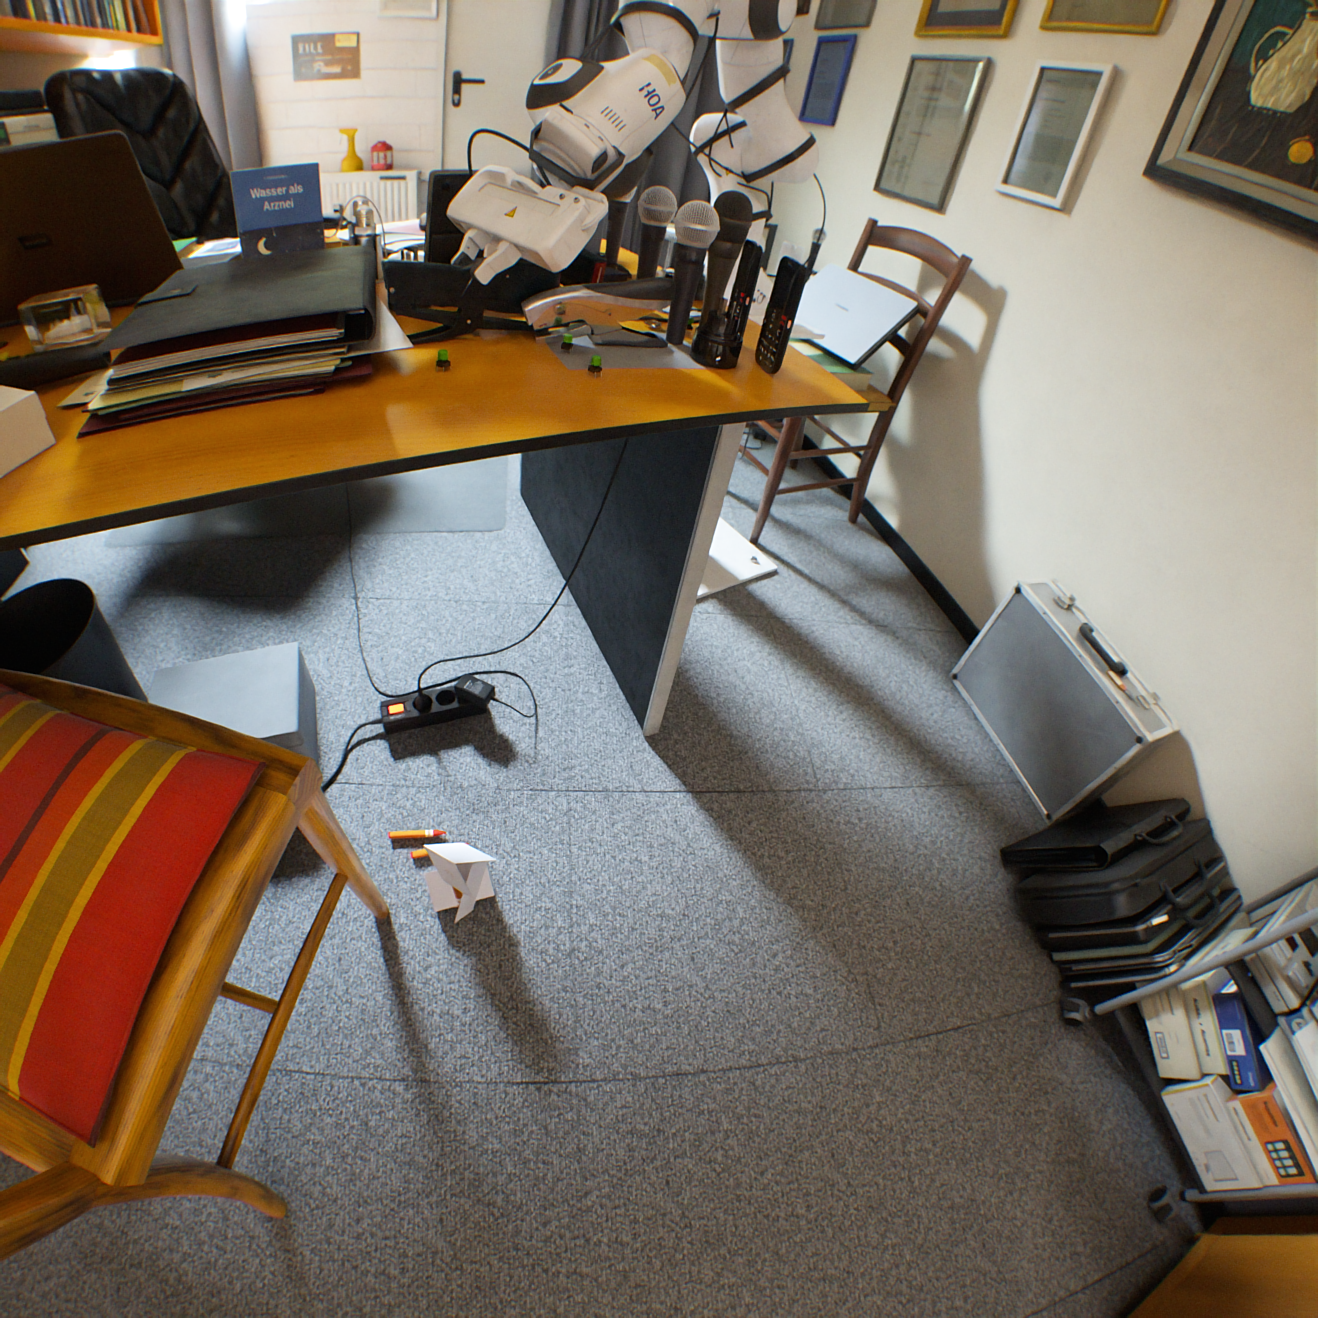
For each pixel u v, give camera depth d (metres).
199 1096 0.630
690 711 1.249
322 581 1.327
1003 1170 0.720
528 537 1.545
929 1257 0.631
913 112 1.254
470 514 1.577
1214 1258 0.528
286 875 0.878
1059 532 1.234
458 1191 0.636
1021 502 1.324
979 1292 0.593
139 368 0.382
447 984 0.824
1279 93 0.499
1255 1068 0.574
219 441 0.387
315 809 0.580
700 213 0.517
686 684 1.296
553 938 0.902
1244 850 0.867
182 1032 0.369
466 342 0.564
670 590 0.934
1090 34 0.748
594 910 0.944
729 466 0.743
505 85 1.919
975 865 1.103
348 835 0.947
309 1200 0.584
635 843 1.035
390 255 0.822
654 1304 0.573
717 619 1.449
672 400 0.525
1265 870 0.823
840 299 1.476
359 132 1.961
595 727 1.184
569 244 0.475
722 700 1.283
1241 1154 0.552
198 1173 0.393
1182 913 0.800
